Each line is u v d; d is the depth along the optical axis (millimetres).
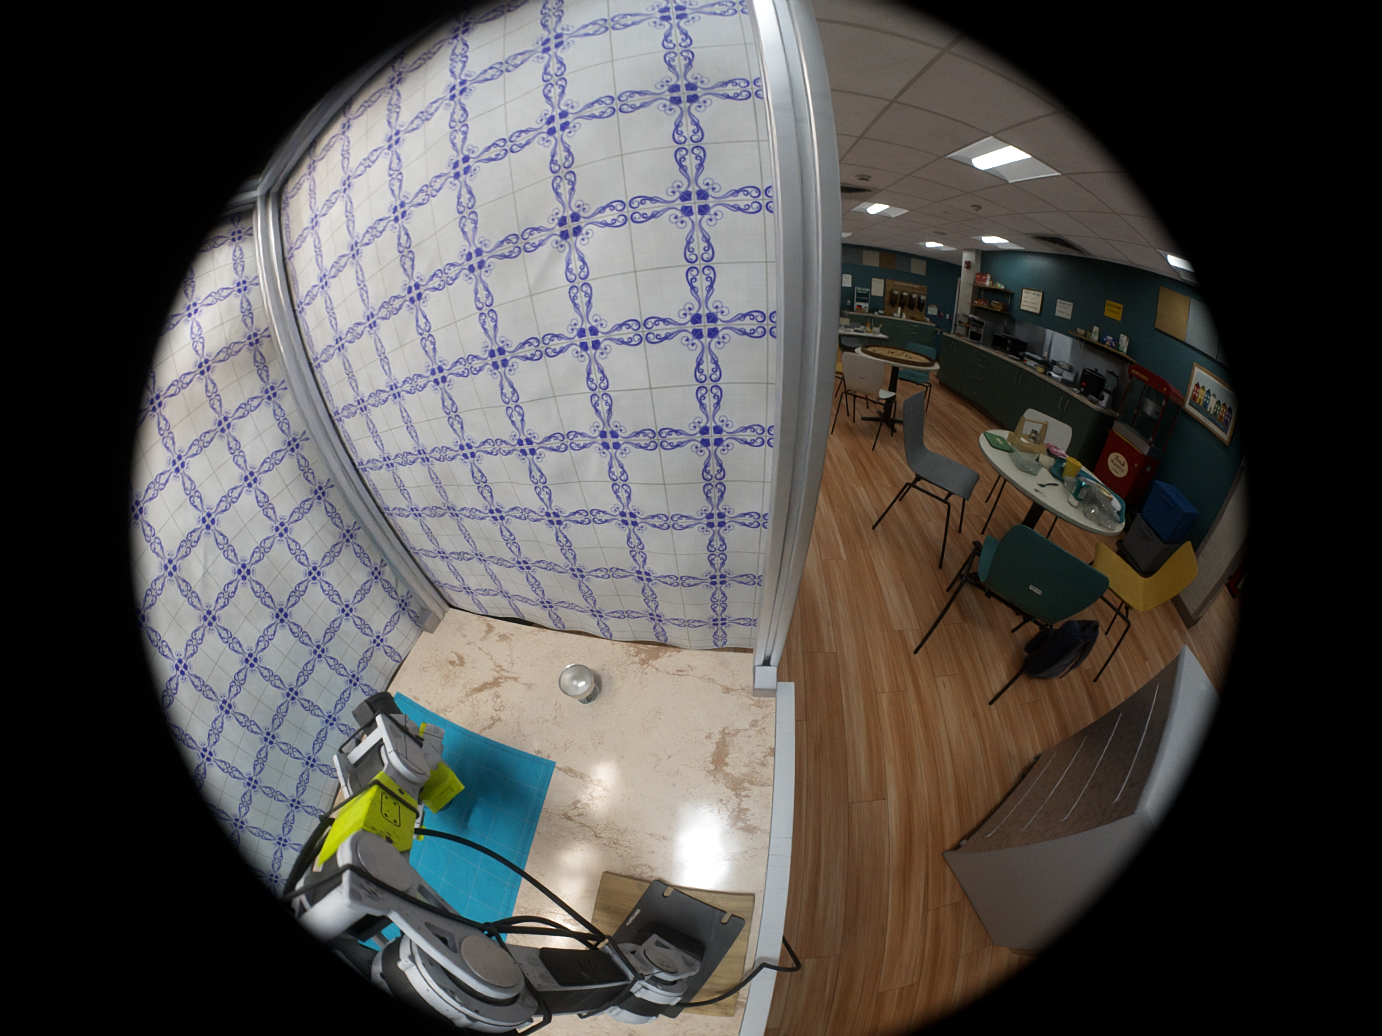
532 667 532
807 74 72
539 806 340
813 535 1893
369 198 141
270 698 206
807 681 1215
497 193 168
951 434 2902
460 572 542
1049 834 233
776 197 143
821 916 505
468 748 400
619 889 246
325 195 113
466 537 474
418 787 164
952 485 1418
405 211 165
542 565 480
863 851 658
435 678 502
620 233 194
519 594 547
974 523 1810
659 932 180
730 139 139
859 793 828
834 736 1016
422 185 150
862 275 5513
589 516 393
